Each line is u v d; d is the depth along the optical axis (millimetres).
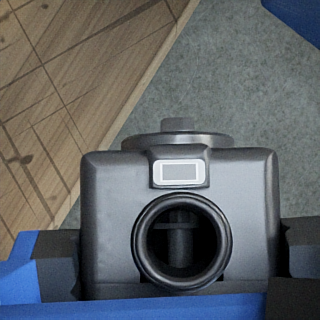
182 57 1232
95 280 166
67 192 290
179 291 147
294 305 114
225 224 148
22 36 283
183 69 1233
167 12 300
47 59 286
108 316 120
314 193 1315
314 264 159
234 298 123
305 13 260
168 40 302
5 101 281
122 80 295
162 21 300
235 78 1262
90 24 291
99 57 292
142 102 1212
